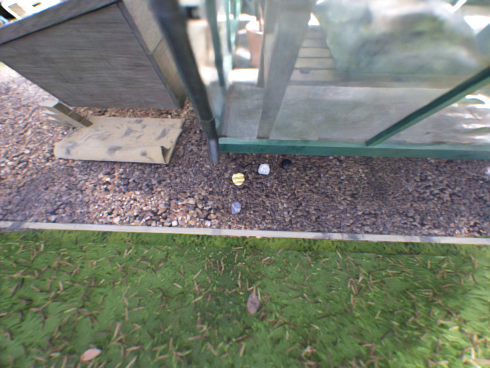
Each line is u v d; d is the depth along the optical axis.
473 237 0.468
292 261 0.435
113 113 0.731
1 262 0.433
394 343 0.356
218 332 0.364
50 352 0.348
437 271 0.424
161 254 0.443
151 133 0.661
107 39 0.454
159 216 0.497
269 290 0.403
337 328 0.368
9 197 0.527
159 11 0.172
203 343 0.355
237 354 0.347
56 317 0.377
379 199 0.526
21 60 0.526
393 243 0.460
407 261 0.435
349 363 0.340
